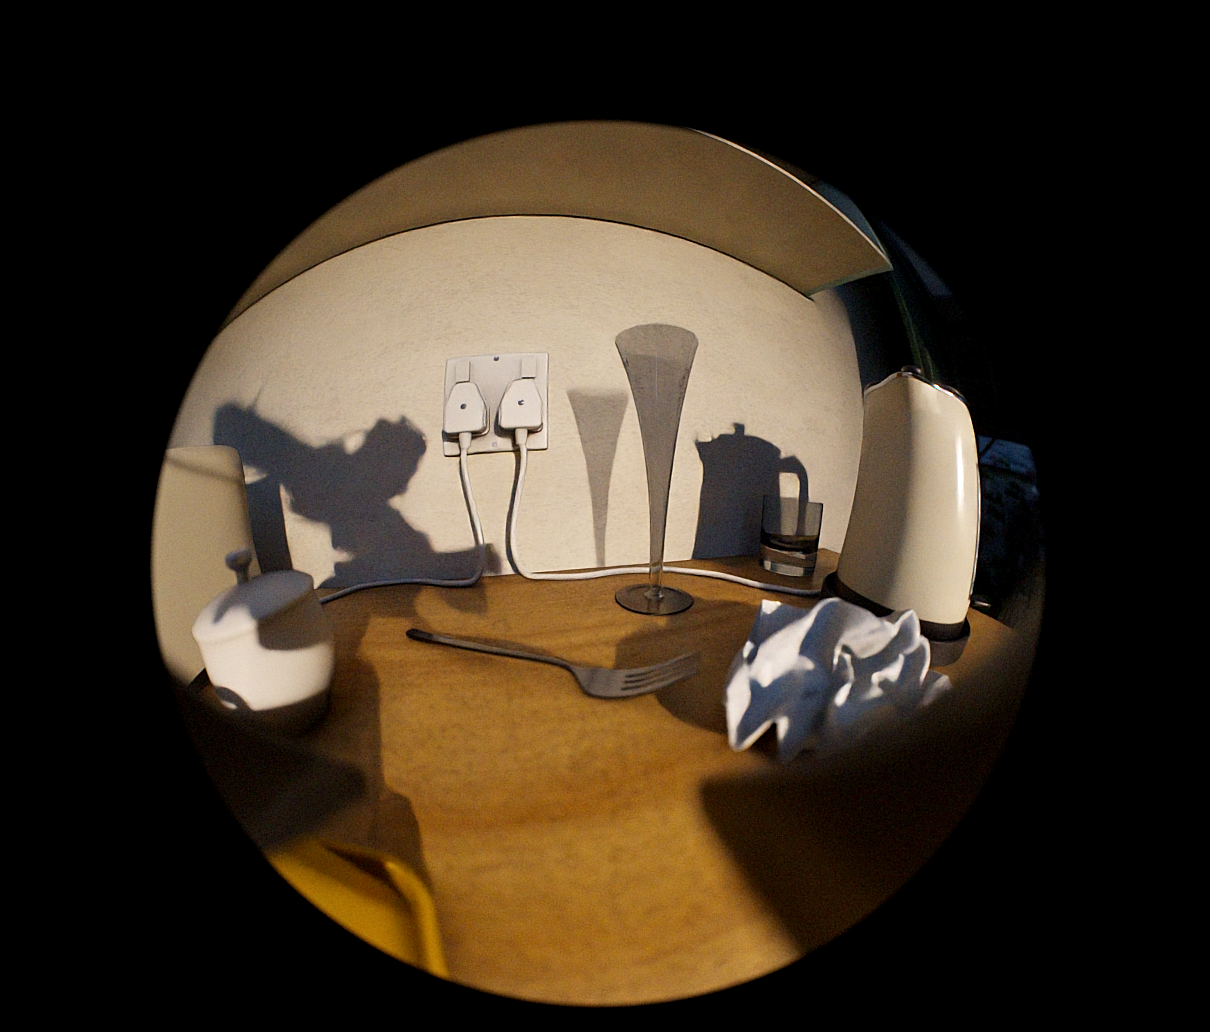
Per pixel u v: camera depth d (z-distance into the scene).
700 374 0.331
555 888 0.052
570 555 0.361
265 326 0.125
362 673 0.146
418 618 0.227
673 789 0.091
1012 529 1.178
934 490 0.111
